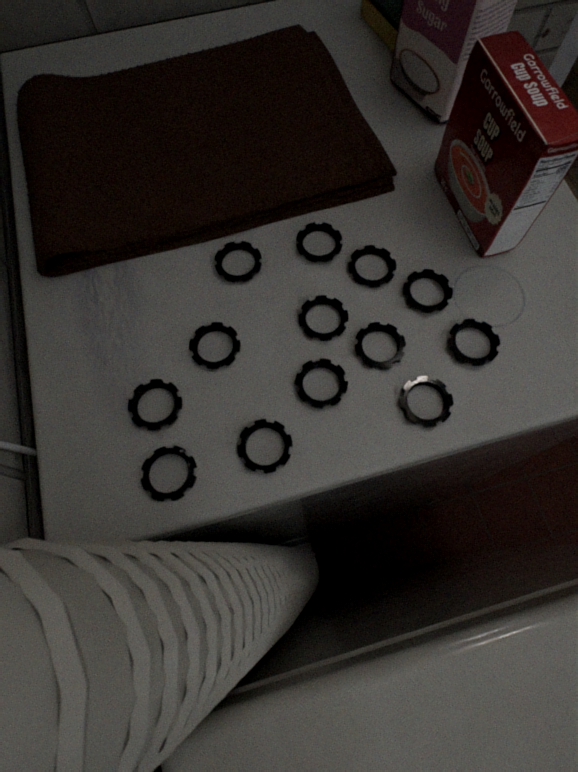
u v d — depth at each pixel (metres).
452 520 1.189
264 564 0.389
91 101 0.492
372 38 0.555
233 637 0.258
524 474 1.226
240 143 0.474
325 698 0.328
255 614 0.309
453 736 0.319
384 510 0.892
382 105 0.518
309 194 0.449
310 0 0.579
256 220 0.460
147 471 0.376
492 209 0.404
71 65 0.544
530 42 0.772
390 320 0.427
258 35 0.558
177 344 0.421
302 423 0.395
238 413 0.398
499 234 0.414
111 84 0.505
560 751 0.315
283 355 0.416
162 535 0.371
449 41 0.431
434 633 0.368
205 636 0.218
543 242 0.454
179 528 0.369
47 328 0.428
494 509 1.197
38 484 0.423
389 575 1.085
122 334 0.425
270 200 0.446
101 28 0.589
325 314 0.429
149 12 0.587
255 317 0.429
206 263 0.450
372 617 0.541
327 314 0.429
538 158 0.337
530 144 0.339
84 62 0.545
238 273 0.445
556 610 0.347
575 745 0.317
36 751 0.113
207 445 0.389
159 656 0.172
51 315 0.432
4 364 0.419
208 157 0.468
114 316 0.431
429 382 0.399
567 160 0.346
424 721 0.322
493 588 0.491
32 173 0.447
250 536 0.601
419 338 0.420
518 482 1.219
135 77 0.508
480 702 0.325
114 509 0.372
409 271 0.444
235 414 0.398
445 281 0.431
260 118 0.486
